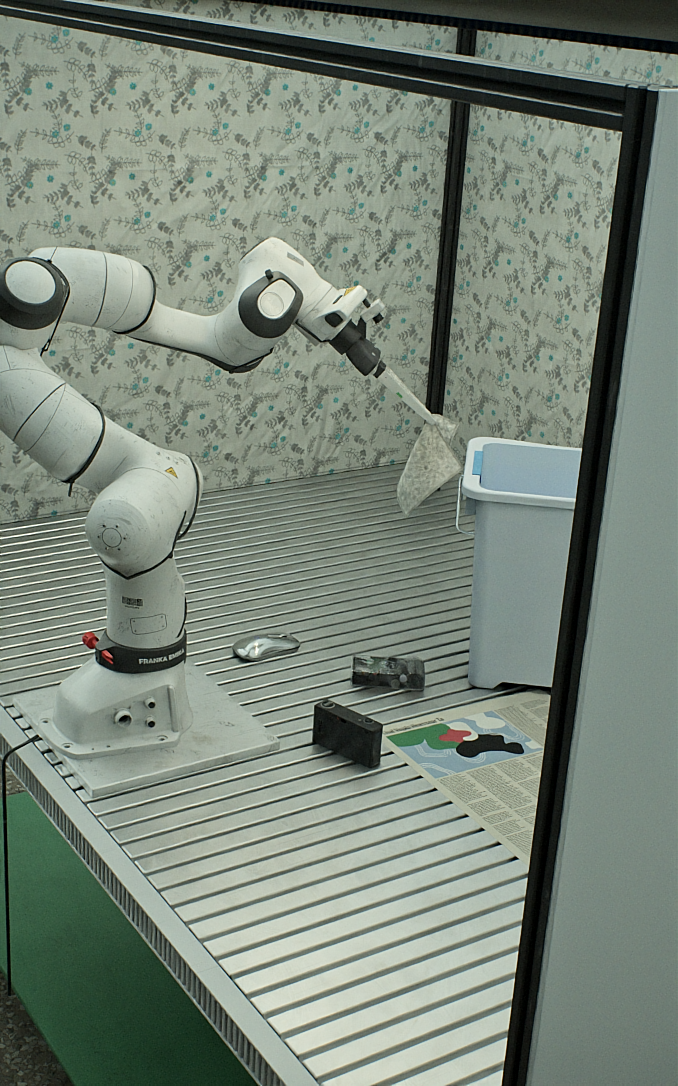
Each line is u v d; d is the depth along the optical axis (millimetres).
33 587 2627
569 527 2236
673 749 1152
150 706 2083
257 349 2285
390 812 2008
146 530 1943
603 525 1027
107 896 2808
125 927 2723
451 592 2715
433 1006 1650
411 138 3103
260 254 2280
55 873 2867
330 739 2148
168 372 2983
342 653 2453
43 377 2011
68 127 2697
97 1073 2370
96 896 2806
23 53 2607
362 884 1849
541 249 2998
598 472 1023
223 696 2255
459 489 2391
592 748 1098
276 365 3116
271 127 2918
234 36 1350
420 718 2260
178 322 2302
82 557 2769
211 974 1676
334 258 3102
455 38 3076
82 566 2732
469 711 2290
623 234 972
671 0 229
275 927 1758
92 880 2853
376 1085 1526
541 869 1154
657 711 1125
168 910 1782
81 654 2397
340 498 3147
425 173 3152
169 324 2291
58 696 2113
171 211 2865
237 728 2166
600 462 1020
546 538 2248
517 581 2282
